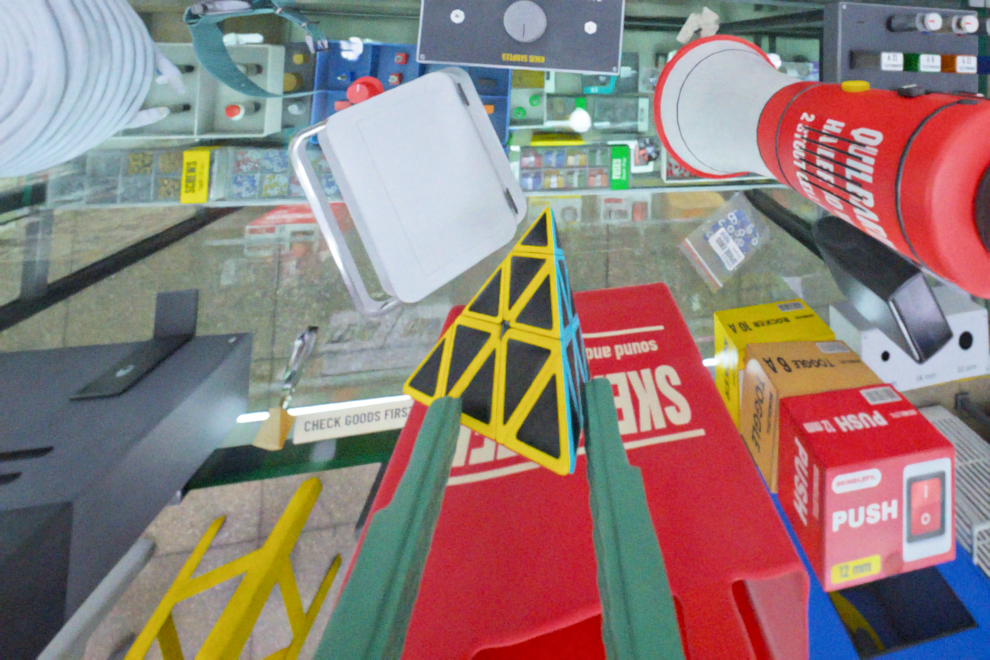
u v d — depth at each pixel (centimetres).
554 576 14.6
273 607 106.8
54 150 23.1
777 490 25.5
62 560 17.0
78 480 18.1
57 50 21.7
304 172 23.4
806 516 22.7
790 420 24.5
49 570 16.5
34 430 20.3
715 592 14.1
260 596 88.3
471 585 14.4
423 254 23.5
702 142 29.6
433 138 25.0
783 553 15.4
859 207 15.4
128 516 19.7
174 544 103.1
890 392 26.4
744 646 12.9
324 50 28.2
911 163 13.3
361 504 111.6
